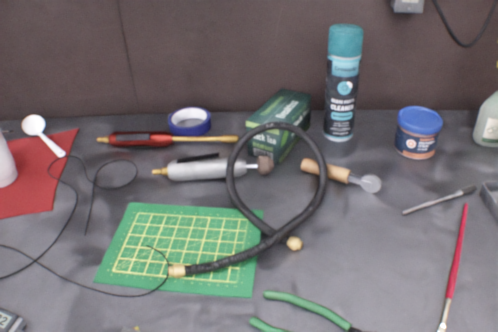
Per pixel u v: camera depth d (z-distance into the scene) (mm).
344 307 548
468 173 769
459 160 803
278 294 555
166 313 545
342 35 727
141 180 776
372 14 845
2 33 857
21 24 847
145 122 945
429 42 880
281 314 542
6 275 586
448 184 745
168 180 774
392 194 729
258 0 830
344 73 769
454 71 921
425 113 809
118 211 708
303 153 833
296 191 742
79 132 920
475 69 916
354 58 754
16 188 760
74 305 551
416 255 615
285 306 552
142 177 783
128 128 926
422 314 531
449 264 597
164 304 556
